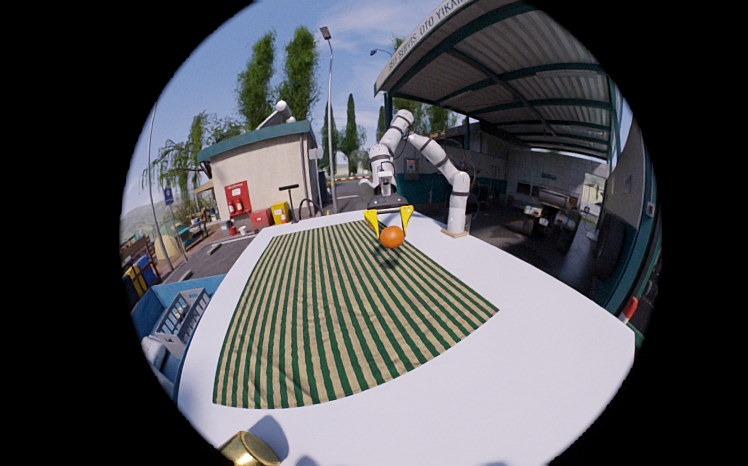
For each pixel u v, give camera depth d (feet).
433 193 15.748
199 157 7.228
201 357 0.490
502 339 0.922
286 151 11.969
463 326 1.106
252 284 1.522
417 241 2.625
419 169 14.195
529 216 8.705
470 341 0.972
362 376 0.782
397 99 29.263
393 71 6.622
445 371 0.790
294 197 13.941
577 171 9.575
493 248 2.303
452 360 0.857
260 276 1.687
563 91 3.634
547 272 5.437
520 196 18.474
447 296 1.444
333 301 1.411
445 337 1.036
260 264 1.953
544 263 6.130
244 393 0.454
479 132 16.644
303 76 19.696
